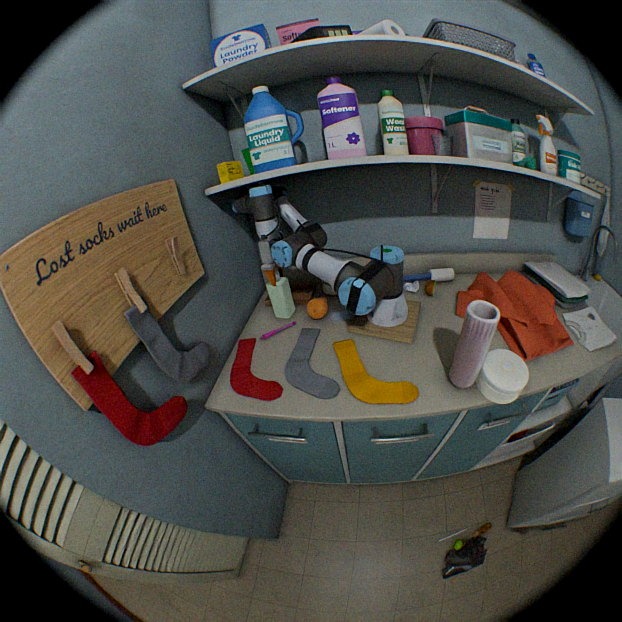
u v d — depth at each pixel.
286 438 0.525
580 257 0.648
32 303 0.138
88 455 0.184
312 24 0.342
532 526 0.362
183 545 0.382
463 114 0.385
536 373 0.386
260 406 0.503
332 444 0.599
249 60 0.332
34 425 0.108
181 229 0.467
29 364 0.128
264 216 0.592
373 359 0.570
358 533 0.733
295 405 0.494
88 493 0.201
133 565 0.170
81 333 0.222
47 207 0.150
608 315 0.540
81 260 0.223
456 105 0.492
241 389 0.549
